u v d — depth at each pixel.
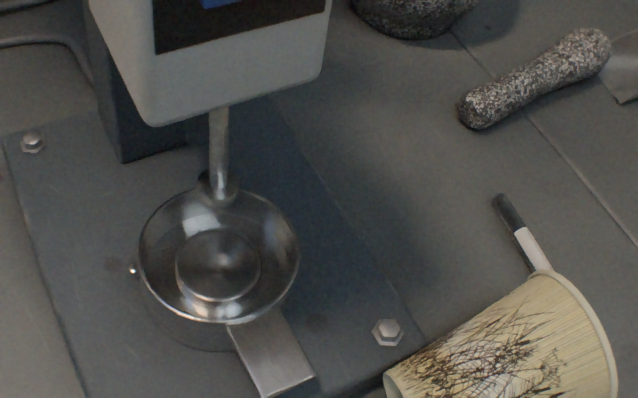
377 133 0.474
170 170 0.411
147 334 0.348
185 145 0.424
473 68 0.526
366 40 0.531
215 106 0.239
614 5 0.608
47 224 0.379
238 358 0.347
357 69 0.510
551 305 0.322
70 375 0.350
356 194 0.441
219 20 0.209
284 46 0.232
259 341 0.321
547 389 0.309
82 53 0.482
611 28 0.584
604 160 0.485
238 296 0.346
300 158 0.427
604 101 0.524
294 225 0.398
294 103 0.482
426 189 0.450
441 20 0.512
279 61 0.237
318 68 0.251
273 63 0.236
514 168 0.470
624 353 0.393
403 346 0.360
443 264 0.417
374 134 0.473
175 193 0.402
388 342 0.359
